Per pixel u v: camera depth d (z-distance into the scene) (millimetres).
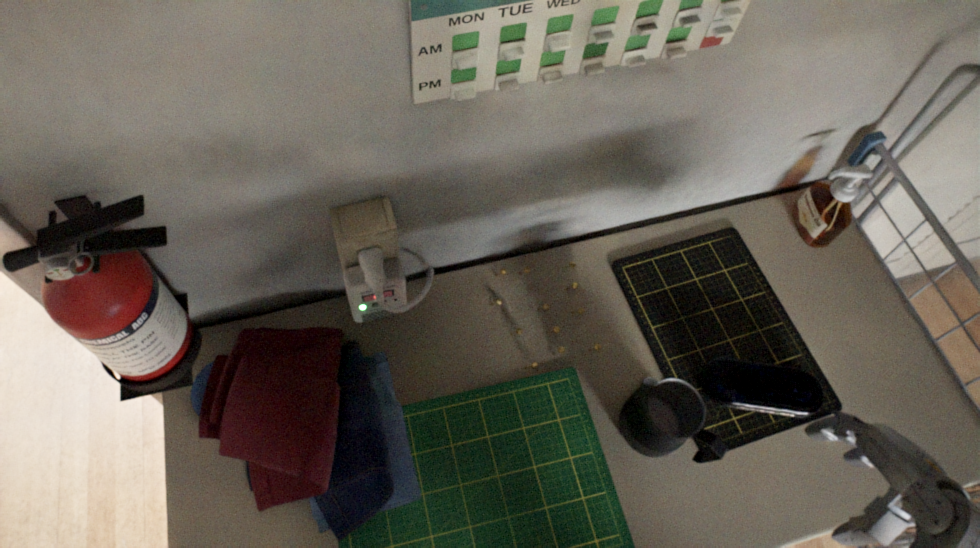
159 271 884
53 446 1673
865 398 960
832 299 1044
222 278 939
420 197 892
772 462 914
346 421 900
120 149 676
